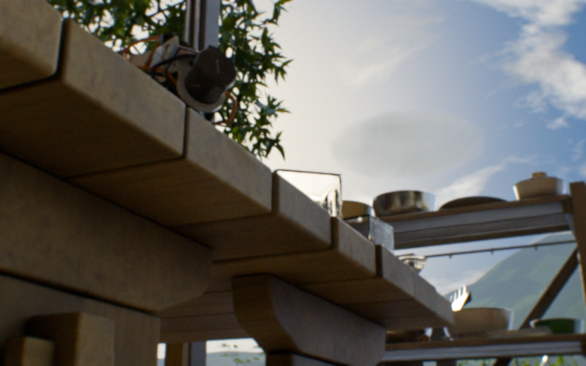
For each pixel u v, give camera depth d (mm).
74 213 537
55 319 479
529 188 2199
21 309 485
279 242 698
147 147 476
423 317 1083
